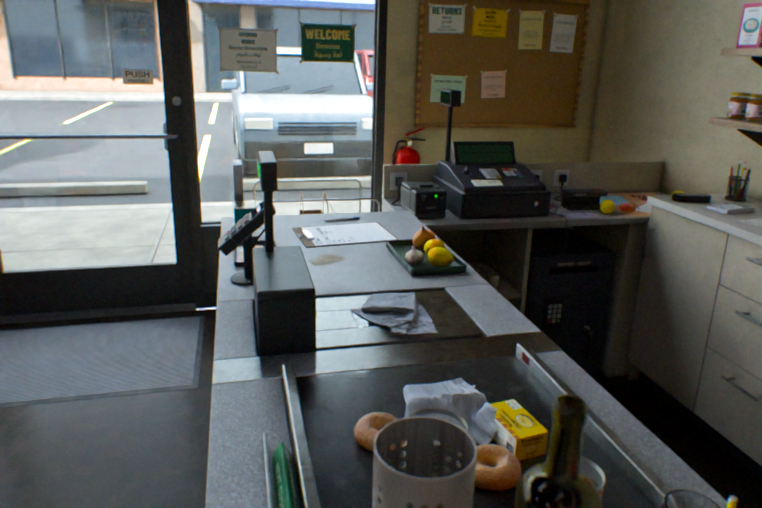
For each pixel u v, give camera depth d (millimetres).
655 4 3222
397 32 3375
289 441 979
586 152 3881
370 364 1227
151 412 2548
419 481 626
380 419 1005
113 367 2881
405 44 3405
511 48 3548
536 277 2719
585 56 3688
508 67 3578
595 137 3814
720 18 2800
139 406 2588
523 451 948
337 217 2304
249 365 1209
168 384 2751
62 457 2256
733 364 2273
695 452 2404
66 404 2586
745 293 2203
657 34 3218
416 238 1918
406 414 1021
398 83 3459
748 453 2224
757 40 2367
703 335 2414
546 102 3701
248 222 1578
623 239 2776
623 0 3482
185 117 3236
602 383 2891
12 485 2107
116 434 2398
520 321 1450
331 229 2133
